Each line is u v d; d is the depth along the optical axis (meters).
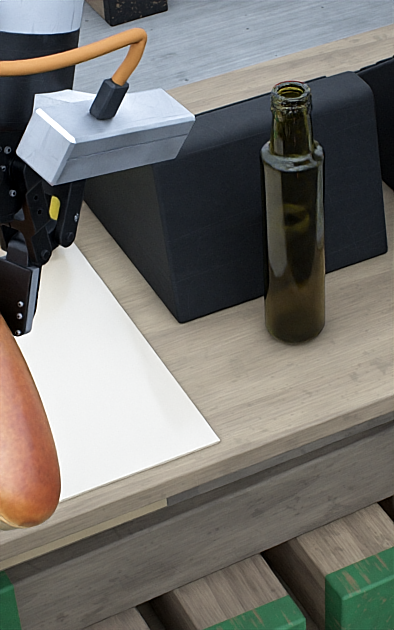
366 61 1.610
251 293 1.311
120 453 1.178
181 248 1.265
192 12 3.491
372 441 1.416
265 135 1.257
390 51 1.623
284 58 1.623
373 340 1.268
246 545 1.413
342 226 1.324
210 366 1.253
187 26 3.443
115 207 1.351
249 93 1.573
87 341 1.282
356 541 1.437
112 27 3.456
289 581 1.502
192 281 1.282
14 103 0.703
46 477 0.764
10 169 0.748
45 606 1.330
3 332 0.776
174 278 1.274
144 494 1.155
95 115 0.679
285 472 1.386
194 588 1.403
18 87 0.701
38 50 0.699
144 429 1.197
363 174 1.312
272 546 1.433
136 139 0.696
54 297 1.329
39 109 0.664
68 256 1.372
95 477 1.160
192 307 1.292
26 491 0.755
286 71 1.602
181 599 1.395
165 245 1.261
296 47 3.349
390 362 1.247
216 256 1.282
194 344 1.275
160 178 1.232
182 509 1.356
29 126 0.668
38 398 0.777
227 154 1.249
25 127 0.711
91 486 1.153
